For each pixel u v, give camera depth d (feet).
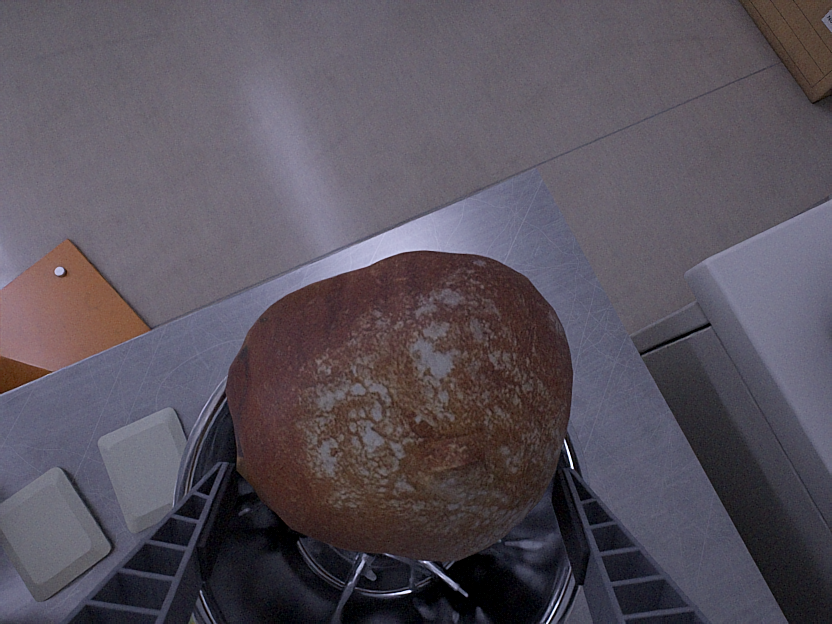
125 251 4.108
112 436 1.152
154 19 4.521
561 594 0.846
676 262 4.341
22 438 1.157
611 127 4.555
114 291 4.001
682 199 4.457
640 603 0.506
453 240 1.302
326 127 4.409
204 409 0.866
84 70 4.391
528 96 4.571
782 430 1.329
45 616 1.091
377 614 1.086
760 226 4.447
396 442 0.482
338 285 0.542
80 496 1.134
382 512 0.499
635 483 1.210
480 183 4.385
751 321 1.303
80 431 1.167
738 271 1.327
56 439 1.161
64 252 4.039
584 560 0.532
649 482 1.212
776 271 1.333
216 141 4.331
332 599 1.094
